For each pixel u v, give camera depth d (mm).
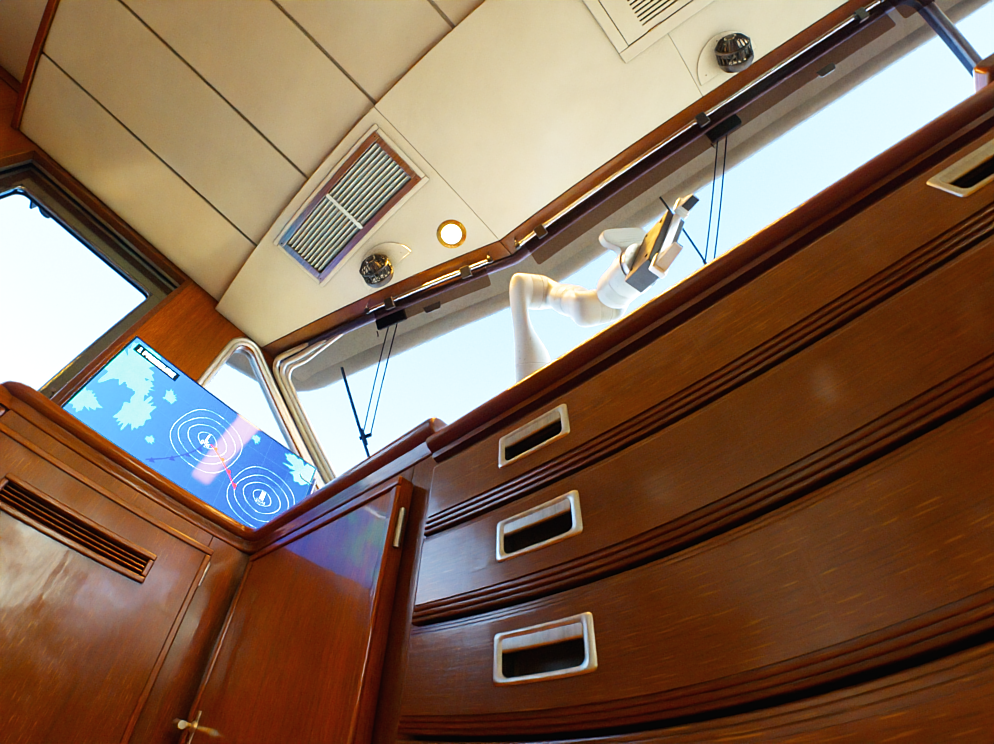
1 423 511
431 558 382
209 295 1486
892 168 274
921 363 179
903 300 206
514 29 966
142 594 592
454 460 465
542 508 329
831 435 200
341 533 539
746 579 189
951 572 123
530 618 267
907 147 263
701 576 208
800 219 318
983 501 127
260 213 1304
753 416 247
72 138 1046
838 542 166
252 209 1292
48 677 418
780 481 212
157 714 519
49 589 476
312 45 991
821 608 154
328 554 527
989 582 111
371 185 1238
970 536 124
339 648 379
